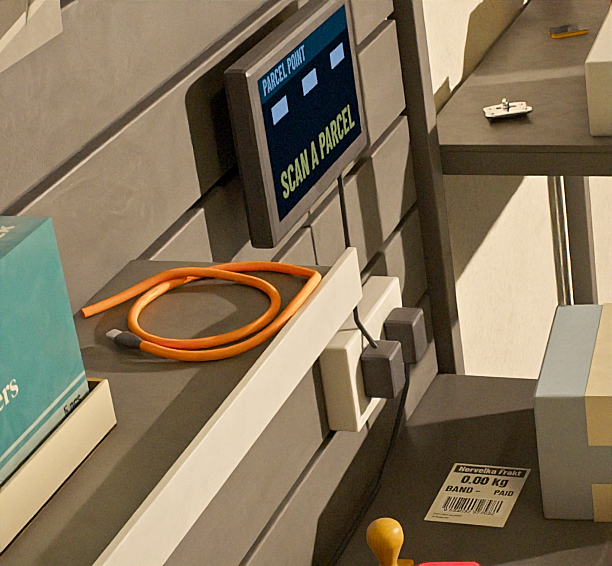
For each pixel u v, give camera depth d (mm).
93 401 936
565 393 1486
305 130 1347
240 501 1359
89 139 1119
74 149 1102
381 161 1637
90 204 1123
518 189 2175
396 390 1518
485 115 1779
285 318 1026
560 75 1888
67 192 1095
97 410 940
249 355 1019
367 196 1605
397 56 1670
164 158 1219
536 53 1970
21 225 896
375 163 1622
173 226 1254
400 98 1682
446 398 1774
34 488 881
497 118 1790
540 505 1567
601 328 1586
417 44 1672
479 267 2026
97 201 1132
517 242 2178
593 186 2565
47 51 1066
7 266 863
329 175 1398
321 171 1381
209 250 1292
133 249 1180
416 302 1747
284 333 1007
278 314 1065
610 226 2682
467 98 1861
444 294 1785
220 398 975
